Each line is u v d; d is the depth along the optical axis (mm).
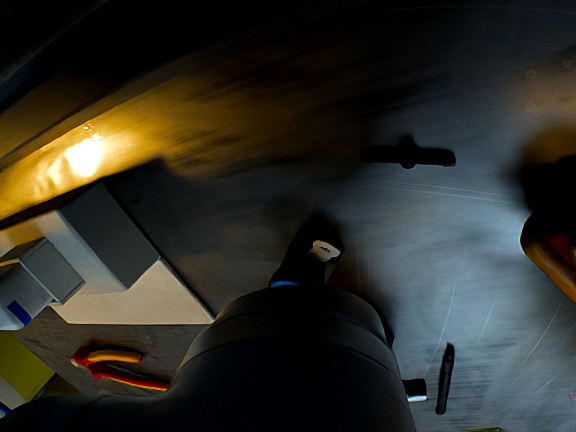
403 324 297
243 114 227
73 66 120
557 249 175
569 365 275
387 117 204
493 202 215
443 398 333
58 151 291
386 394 104
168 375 488
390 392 107
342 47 187
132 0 99
